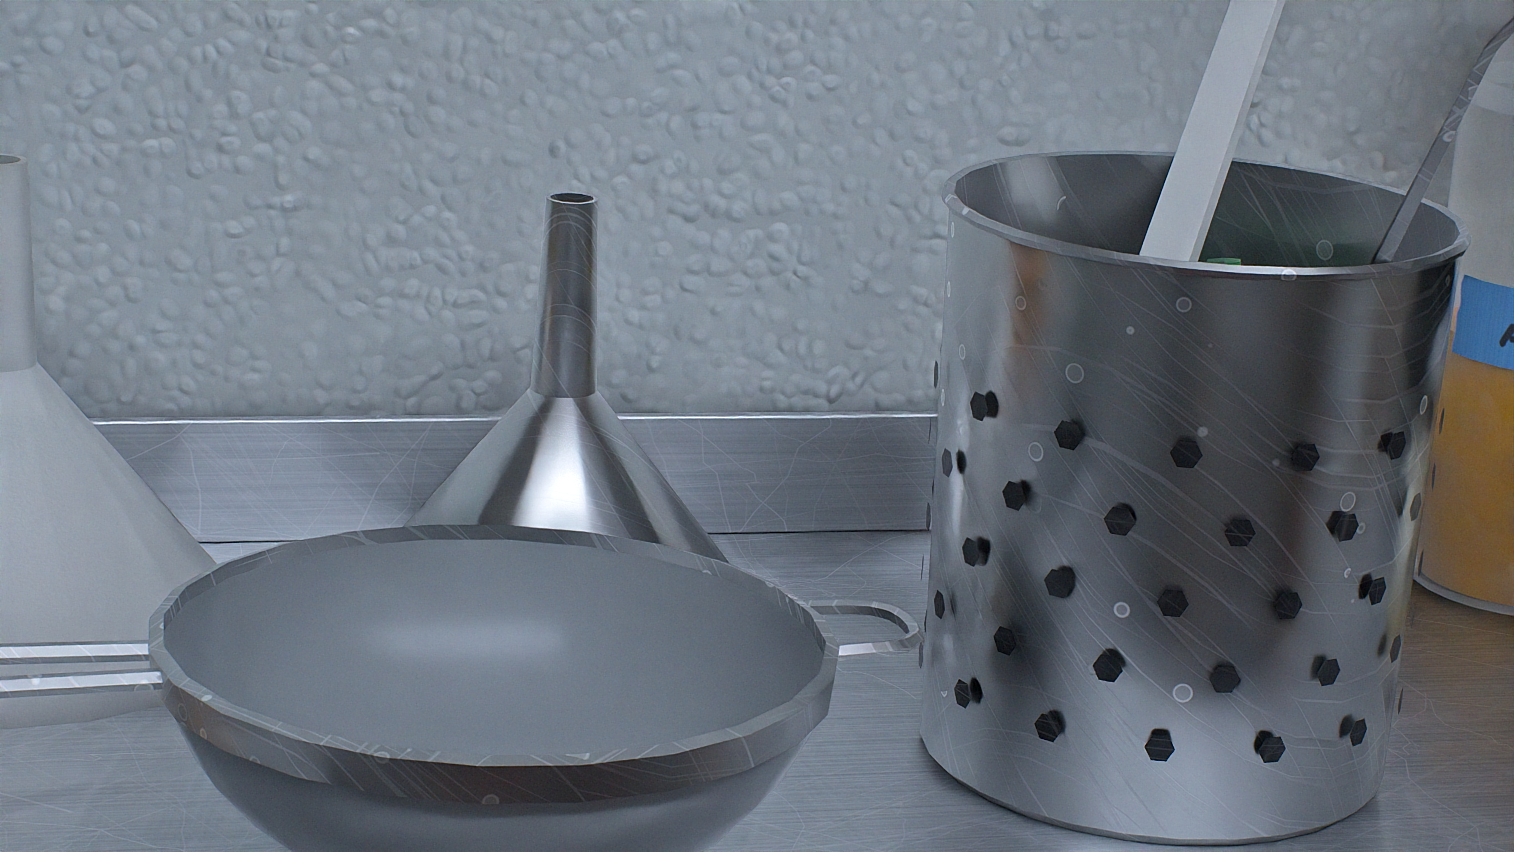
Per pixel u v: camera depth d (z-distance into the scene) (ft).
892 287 2.992
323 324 2.876
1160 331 2.244
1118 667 2.316
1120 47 2.976
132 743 2.431
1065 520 2.311
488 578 2.434
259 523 2.888
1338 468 2.291
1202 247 2.601
